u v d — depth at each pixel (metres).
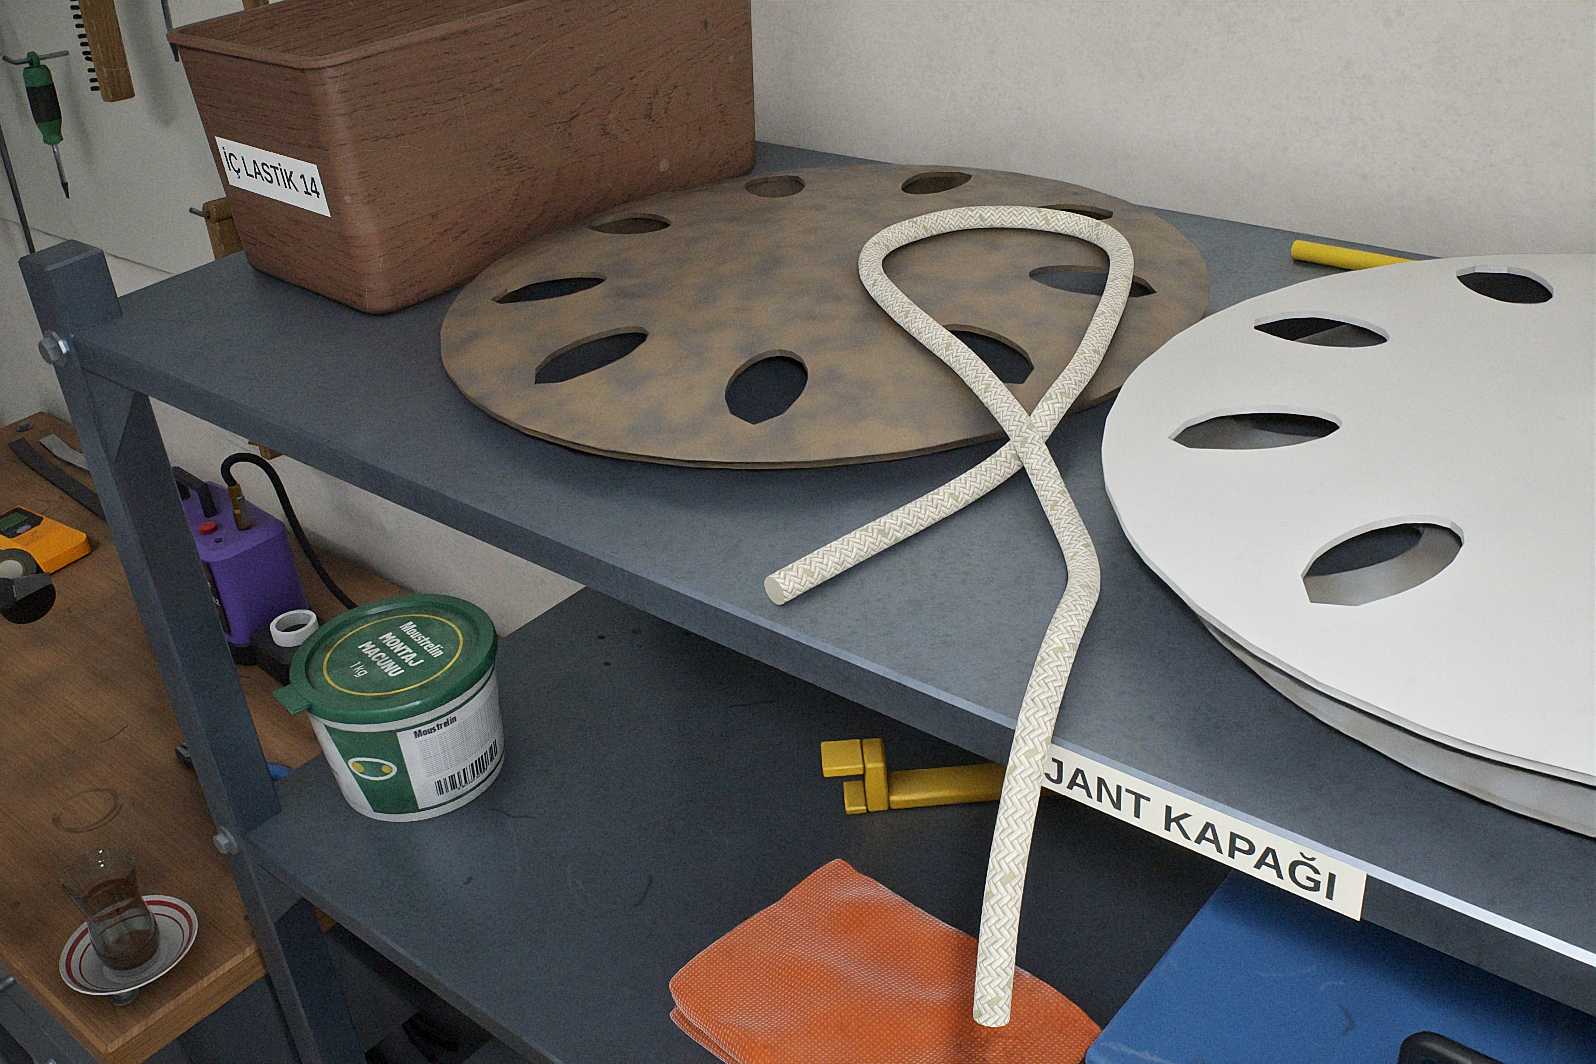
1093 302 0.692
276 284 0.871
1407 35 0.740
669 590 0.561
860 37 0.957
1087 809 0.966
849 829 0.969
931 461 0.622
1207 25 0.806
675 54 0.889
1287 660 0.436
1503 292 0.665
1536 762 0.392
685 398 0.643
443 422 0.693
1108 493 0.534
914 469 0.618
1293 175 0.811
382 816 1.009
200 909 1.257
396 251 0.798
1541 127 0.718
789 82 1.011
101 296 0.837
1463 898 0.393
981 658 0.503
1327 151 0.793
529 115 0.830
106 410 0.841
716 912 0.915
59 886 1.294
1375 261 0.745
